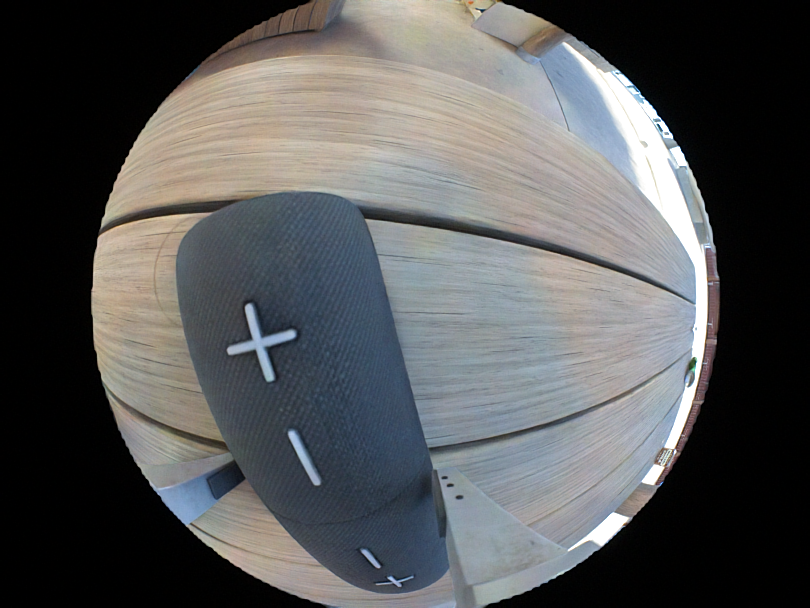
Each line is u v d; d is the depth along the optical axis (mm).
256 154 120
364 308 72
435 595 159
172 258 107
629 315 215
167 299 106
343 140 134
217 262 51
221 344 52
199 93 97
